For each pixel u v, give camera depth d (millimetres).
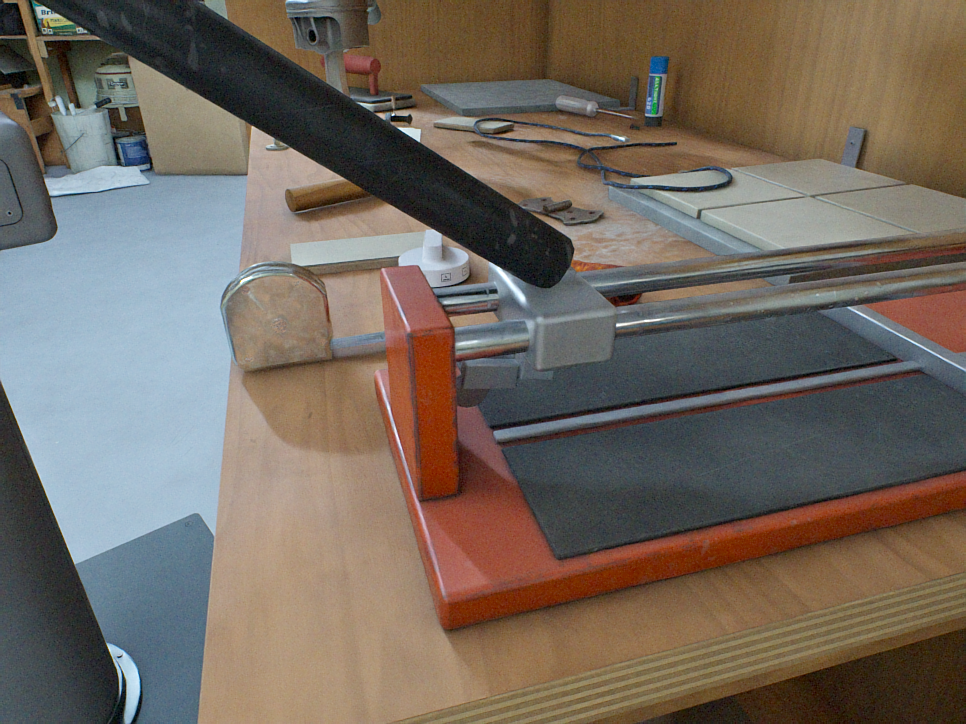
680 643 210
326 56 782
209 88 186
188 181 4020
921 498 250
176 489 1523
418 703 193
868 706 807
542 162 798
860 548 245
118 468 1593
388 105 1150
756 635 217
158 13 173
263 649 209
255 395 342
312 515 263
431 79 1439
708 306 249
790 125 800
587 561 219
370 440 307
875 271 470
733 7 869
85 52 4595
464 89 1303
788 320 372
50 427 1746
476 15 1406
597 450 269
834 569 236
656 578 229
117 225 3266
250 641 212
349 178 210
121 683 735
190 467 1594
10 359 2074
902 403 297
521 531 232
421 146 214
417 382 221
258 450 301
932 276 273
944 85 608
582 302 233
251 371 362
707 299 250
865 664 802
